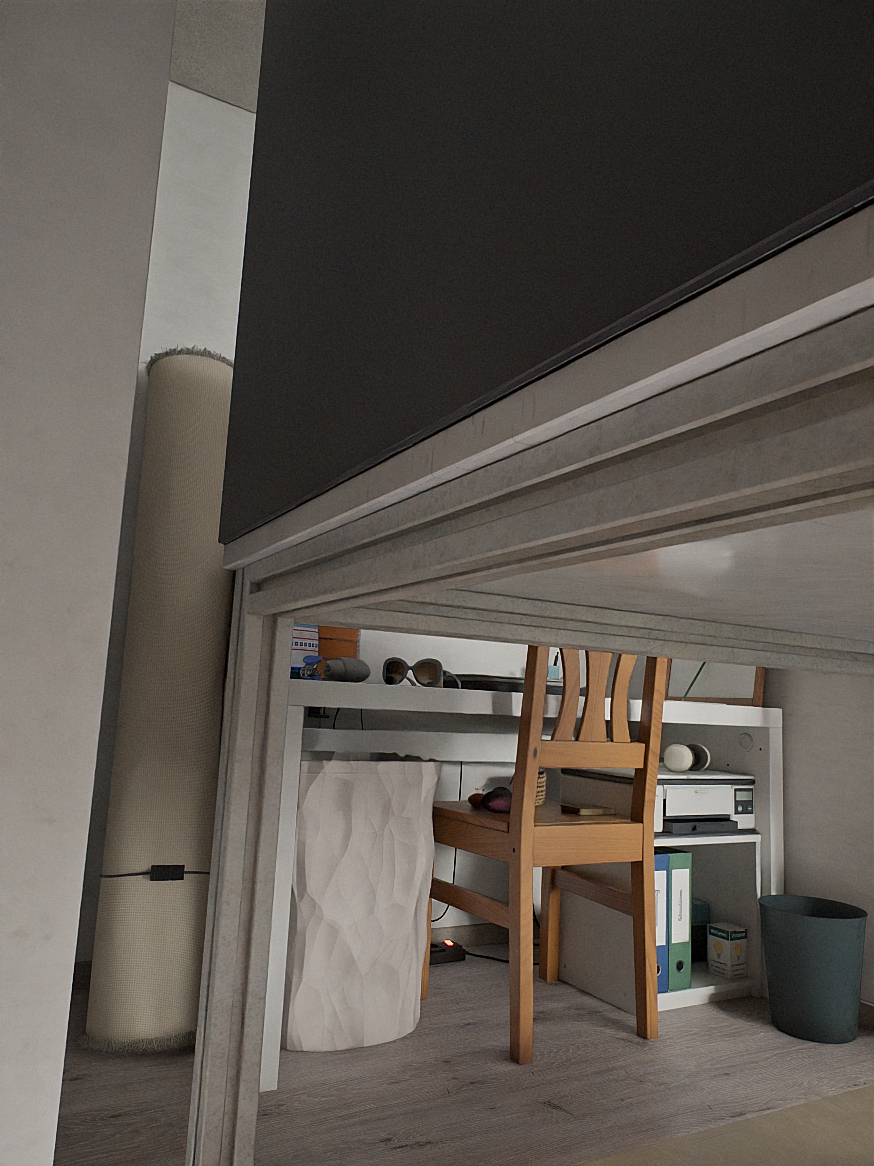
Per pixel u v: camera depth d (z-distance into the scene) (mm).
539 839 1760
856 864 2030
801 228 233
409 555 453
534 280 345
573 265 322
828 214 226
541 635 863
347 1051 1681
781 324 240
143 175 603
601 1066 1670
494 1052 1711
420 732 2262
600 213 310
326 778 1740
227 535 737
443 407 403
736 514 293
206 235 2310
